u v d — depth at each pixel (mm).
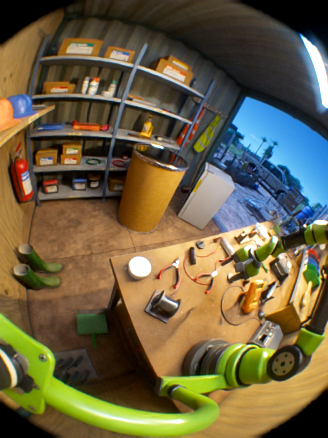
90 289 1090
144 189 1289
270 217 4247
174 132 1863
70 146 1186
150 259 491
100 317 956
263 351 153
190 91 1125
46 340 633
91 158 1523
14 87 296
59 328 755
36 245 1118
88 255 1299
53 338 675
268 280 622
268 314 436
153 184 1241
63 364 431
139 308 363
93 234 1481
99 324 912
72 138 1374
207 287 484
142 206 1425
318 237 166
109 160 1444
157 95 1322
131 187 1348
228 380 149
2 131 234
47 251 1138
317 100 362
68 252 1231
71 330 789
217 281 517
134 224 1618
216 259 599
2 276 493
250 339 348
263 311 468
